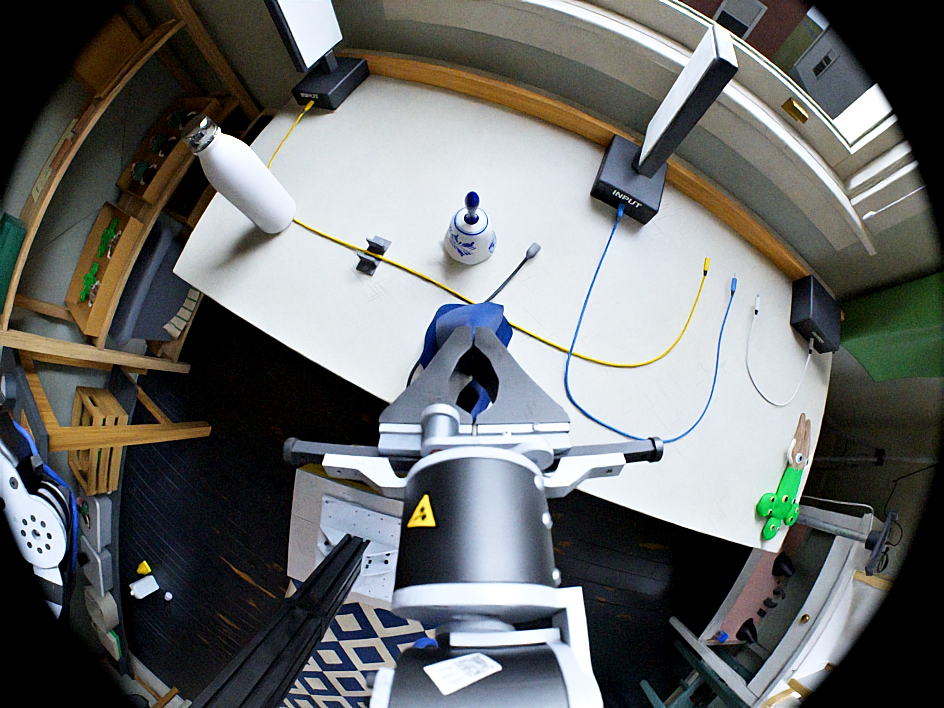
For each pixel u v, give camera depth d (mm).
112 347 981
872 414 679
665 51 309
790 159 315
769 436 440
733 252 485
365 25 491
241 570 1068
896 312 279
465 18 415
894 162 144
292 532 668
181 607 1005
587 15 317
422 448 124
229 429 1157
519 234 482
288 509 1119
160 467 1121
